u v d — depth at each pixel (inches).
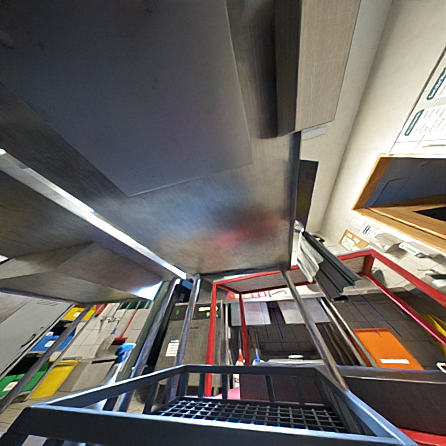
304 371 15.56
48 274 18.51
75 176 13.81
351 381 17.19
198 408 13.98
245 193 15.69
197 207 17.26
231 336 53.59
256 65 8.36
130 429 5.73
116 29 5.53
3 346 42.07
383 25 39.82
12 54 5.97
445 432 12.68
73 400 8.53
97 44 5.80
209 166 9.95
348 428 9.66
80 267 18.77
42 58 6.07
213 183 14.63
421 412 13.84
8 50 5.89
